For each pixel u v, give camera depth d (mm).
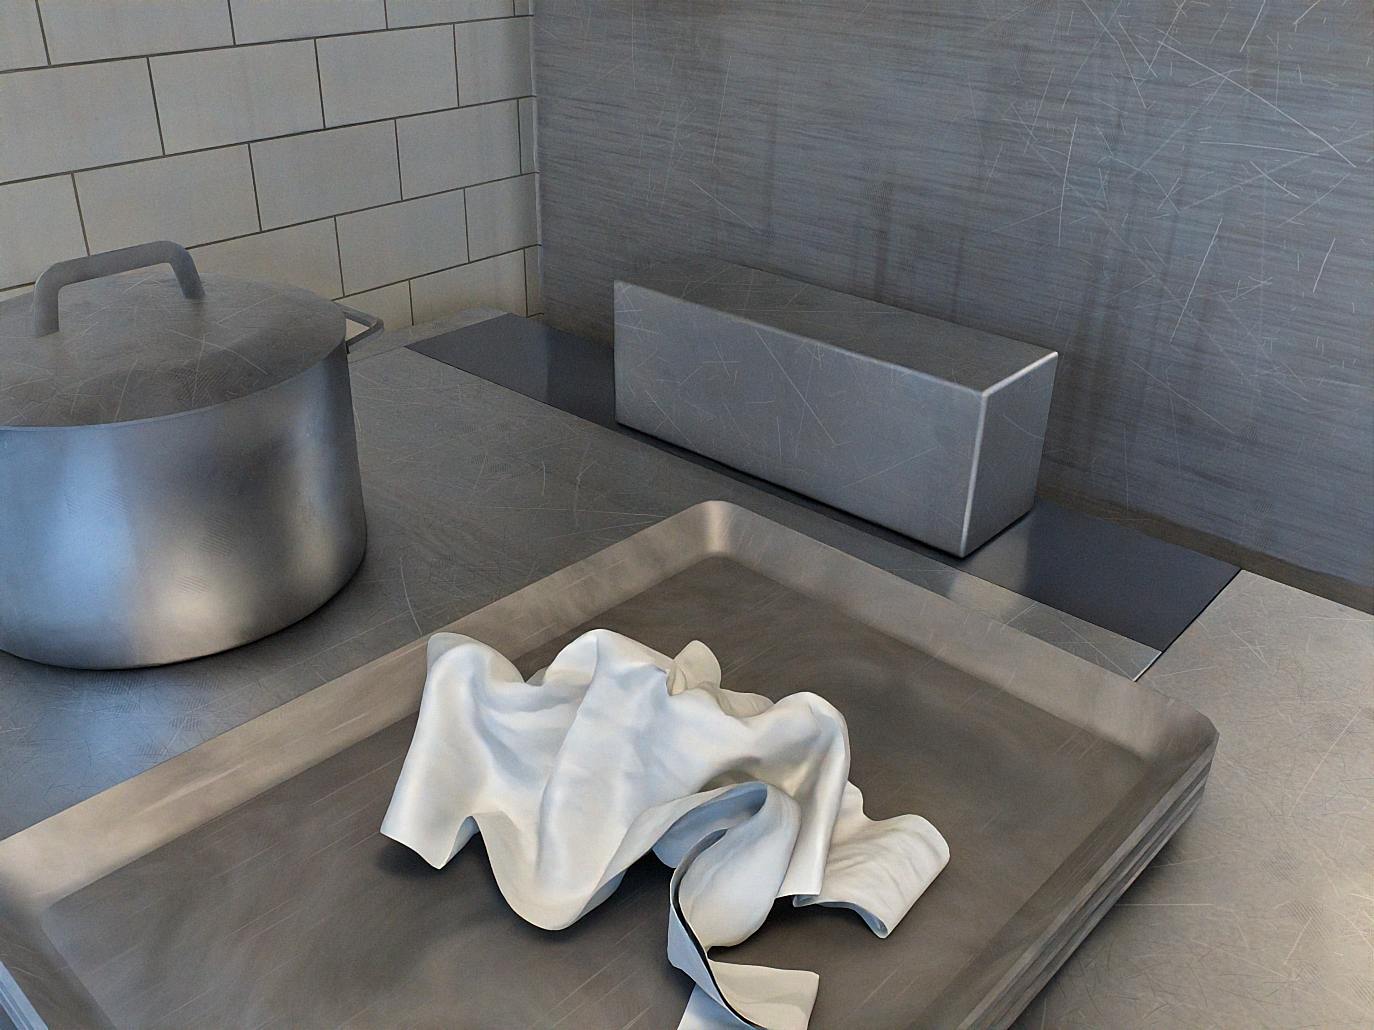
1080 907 478
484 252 1298
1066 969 510
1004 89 922
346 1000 454
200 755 543
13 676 675
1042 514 866
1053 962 482
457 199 1248
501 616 653
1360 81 764
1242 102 815
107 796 517
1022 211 947
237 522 667
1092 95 880
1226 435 901
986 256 981
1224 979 507
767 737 486
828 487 860
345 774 565
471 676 520
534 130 1293
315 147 1107
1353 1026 486
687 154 1150
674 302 897
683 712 484
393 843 527
